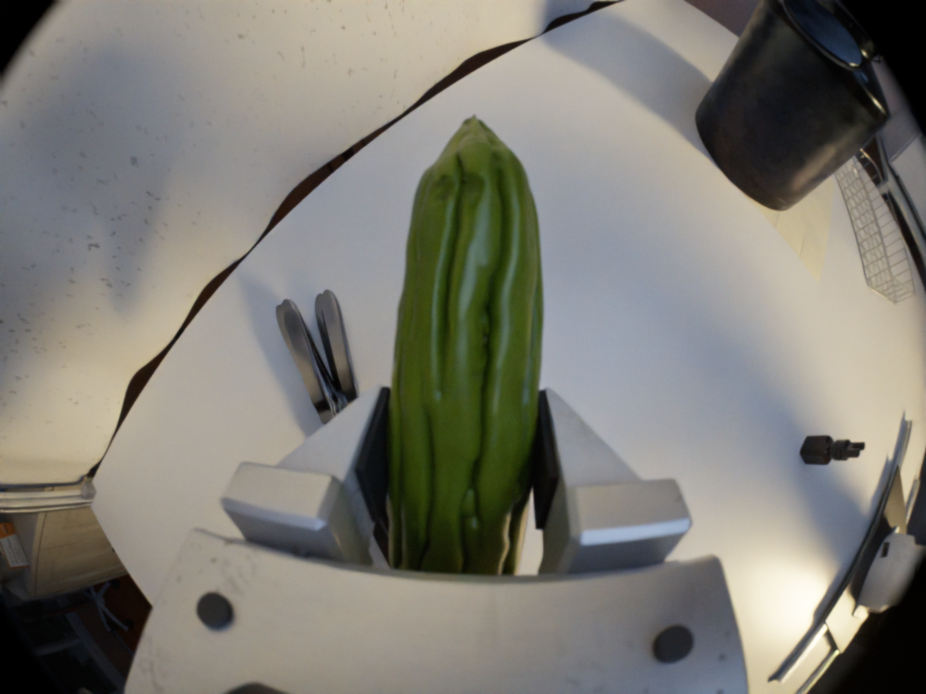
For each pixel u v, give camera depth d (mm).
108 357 282
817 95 156
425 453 76
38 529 317
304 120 302
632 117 372
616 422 307
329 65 264
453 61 380
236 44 184
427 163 365
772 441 290
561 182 354
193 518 305
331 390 303
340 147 366
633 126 369
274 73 233
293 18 197
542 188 354
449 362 73
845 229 333
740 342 313
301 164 349
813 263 325
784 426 291
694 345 316
